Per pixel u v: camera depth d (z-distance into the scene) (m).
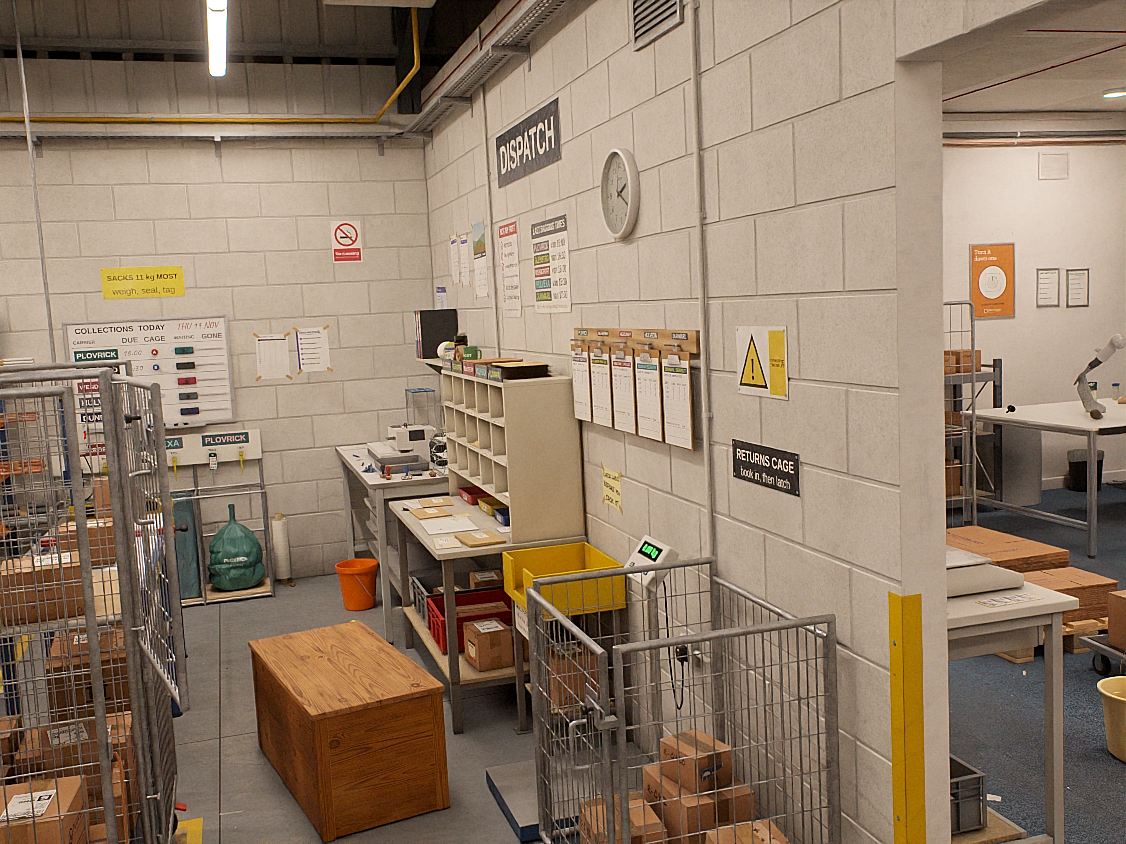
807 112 2.746
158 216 7.077
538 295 5.154
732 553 3.367
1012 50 6.490
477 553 4.583
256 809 4.063
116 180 6.984
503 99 5.470
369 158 7.436
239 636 6.272
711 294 3.356
